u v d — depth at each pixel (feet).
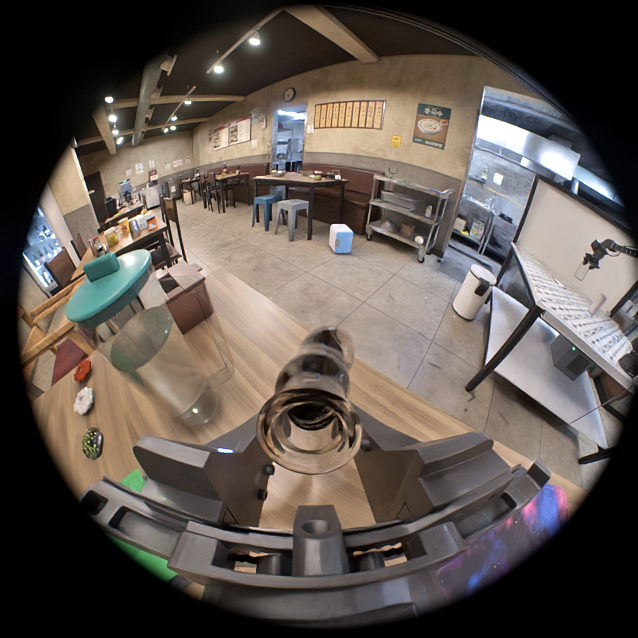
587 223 2.189
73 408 0.512
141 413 0.698
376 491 0.204
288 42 2.903
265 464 0.247
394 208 6.688
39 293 2.654
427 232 7.874
